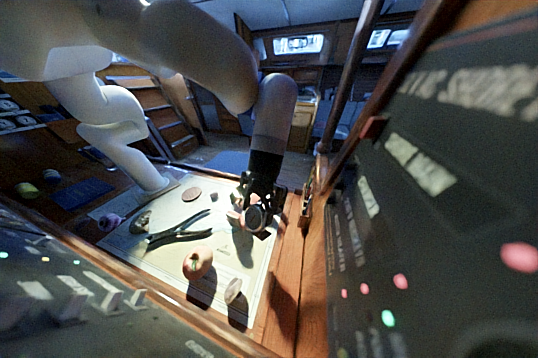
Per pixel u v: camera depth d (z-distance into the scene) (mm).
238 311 284
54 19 144
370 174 114
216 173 665
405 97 91
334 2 1378
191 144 2603
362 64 2189
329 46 1919
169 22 128
